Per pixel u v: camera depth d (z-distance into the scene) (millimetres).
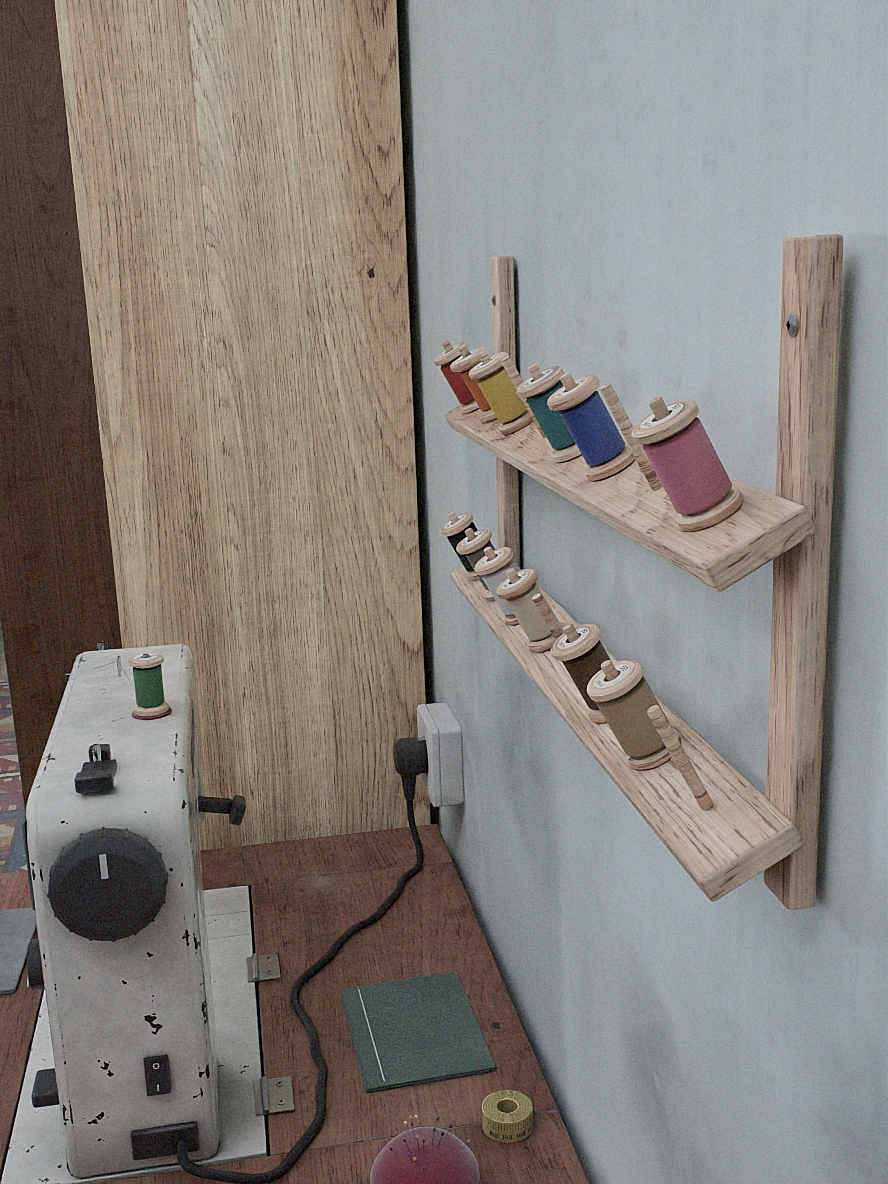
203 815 1110
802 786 464
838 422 443
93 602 1933
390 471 1309
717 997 603
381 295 1264
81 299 1824
